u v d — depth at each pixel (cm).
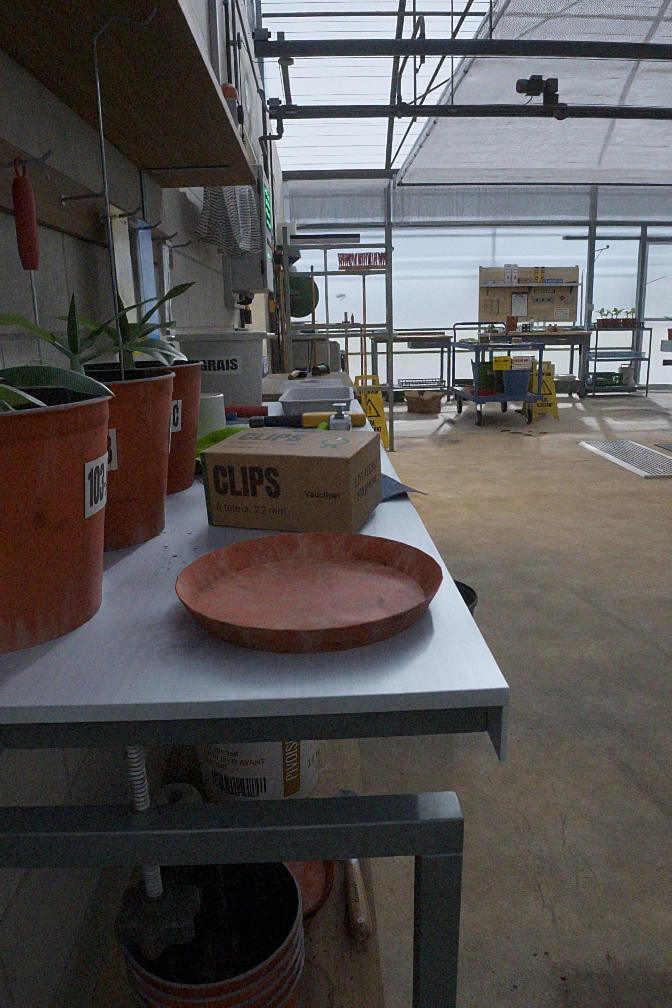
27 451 40.6
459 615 48.1
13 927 75.1
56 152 97.2
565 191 884.3
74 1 67.8
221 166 145.7
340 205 879.1
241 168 149.1
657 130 614.4
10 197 77.8
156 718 38.1
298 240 523.4
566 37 406.2
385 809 46.0
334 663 41.8
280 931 75.6
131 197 138.6
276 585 53.8
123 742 41.8
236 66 307.3
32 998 78.2
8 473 40.2
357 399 192.2
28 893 79.6
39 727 41.4
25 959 77.3
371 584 53.5
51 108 95.2
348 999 81.6
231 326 300.5
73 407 42.3
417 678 39.8
